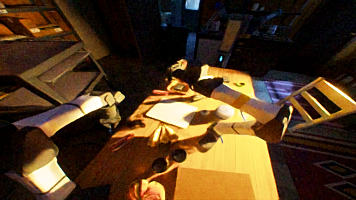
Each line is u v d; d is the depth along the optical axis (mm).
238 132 439
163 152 575
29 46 863
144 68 2589
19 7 1368
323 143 1343
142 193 422
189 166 531
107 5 2451
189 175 472
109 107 475
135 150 580
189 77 403
